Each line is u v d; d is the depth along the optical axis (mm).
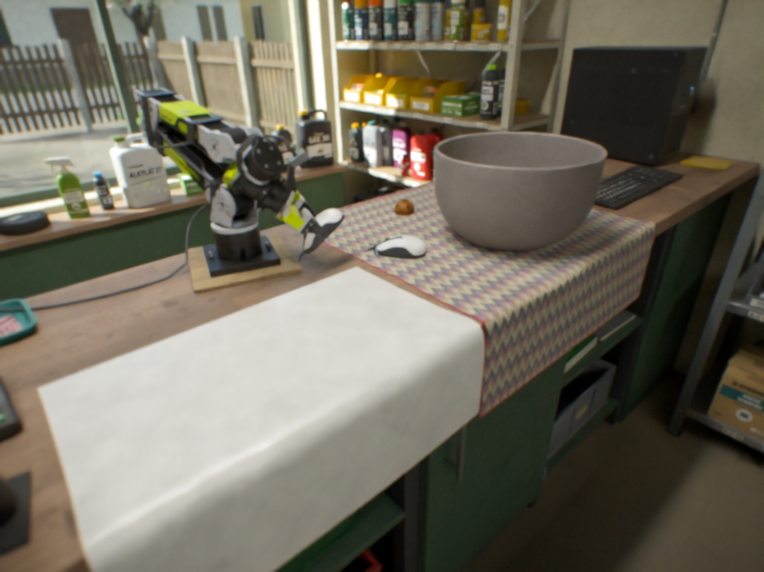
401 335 770
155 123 975
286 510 601
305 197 2690
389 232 1166
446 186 1008
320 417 615
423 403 727
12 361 739
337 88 2702
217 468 543
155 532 493
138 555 484
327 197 2790
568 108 1775
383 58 2837
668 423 1834
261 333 789
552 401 1234
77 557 459
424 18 2132
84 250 2052
